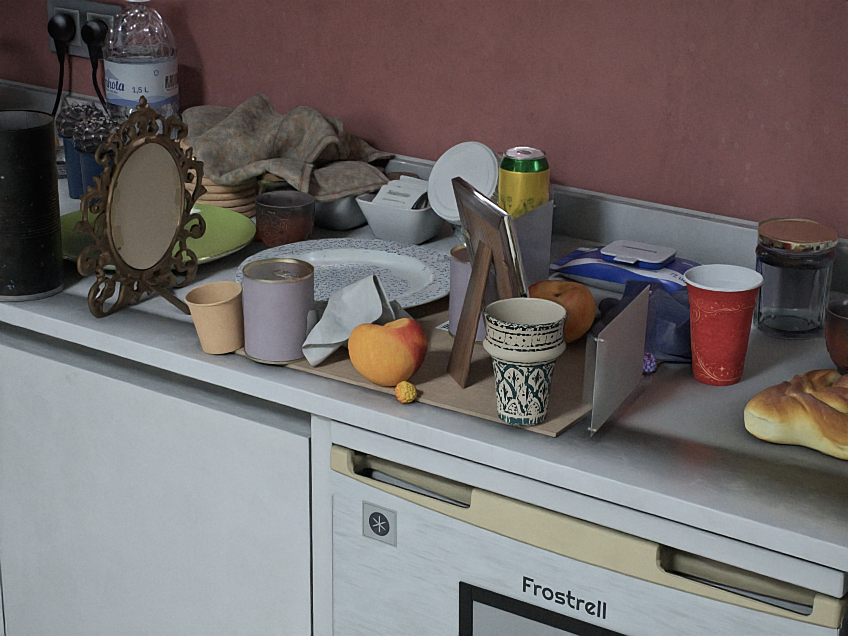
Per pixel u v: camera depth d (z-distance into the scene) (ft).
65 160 7.767
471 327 5.683
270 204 7.121
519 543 5.395
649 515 5.088
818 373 5.585
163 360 6.053
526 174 6.623
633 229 7.127
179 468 6.258
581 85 7.149
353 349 5.644
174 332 6.210
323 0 7.794
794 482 5.095
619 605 5.237
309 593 6.051
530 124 7.344
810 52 6.540
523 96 7.326
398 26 7.597
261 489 6.045
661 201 7.084
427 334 6.180
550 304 5.436
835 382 5.442
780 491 5.036
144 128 6.262
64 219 7.242
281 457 5.945
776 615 4.925
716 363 5.756
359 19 7.708
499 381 5.382
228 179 7.248
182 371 6.013
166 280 6.578
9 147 6.294
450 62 7.491
